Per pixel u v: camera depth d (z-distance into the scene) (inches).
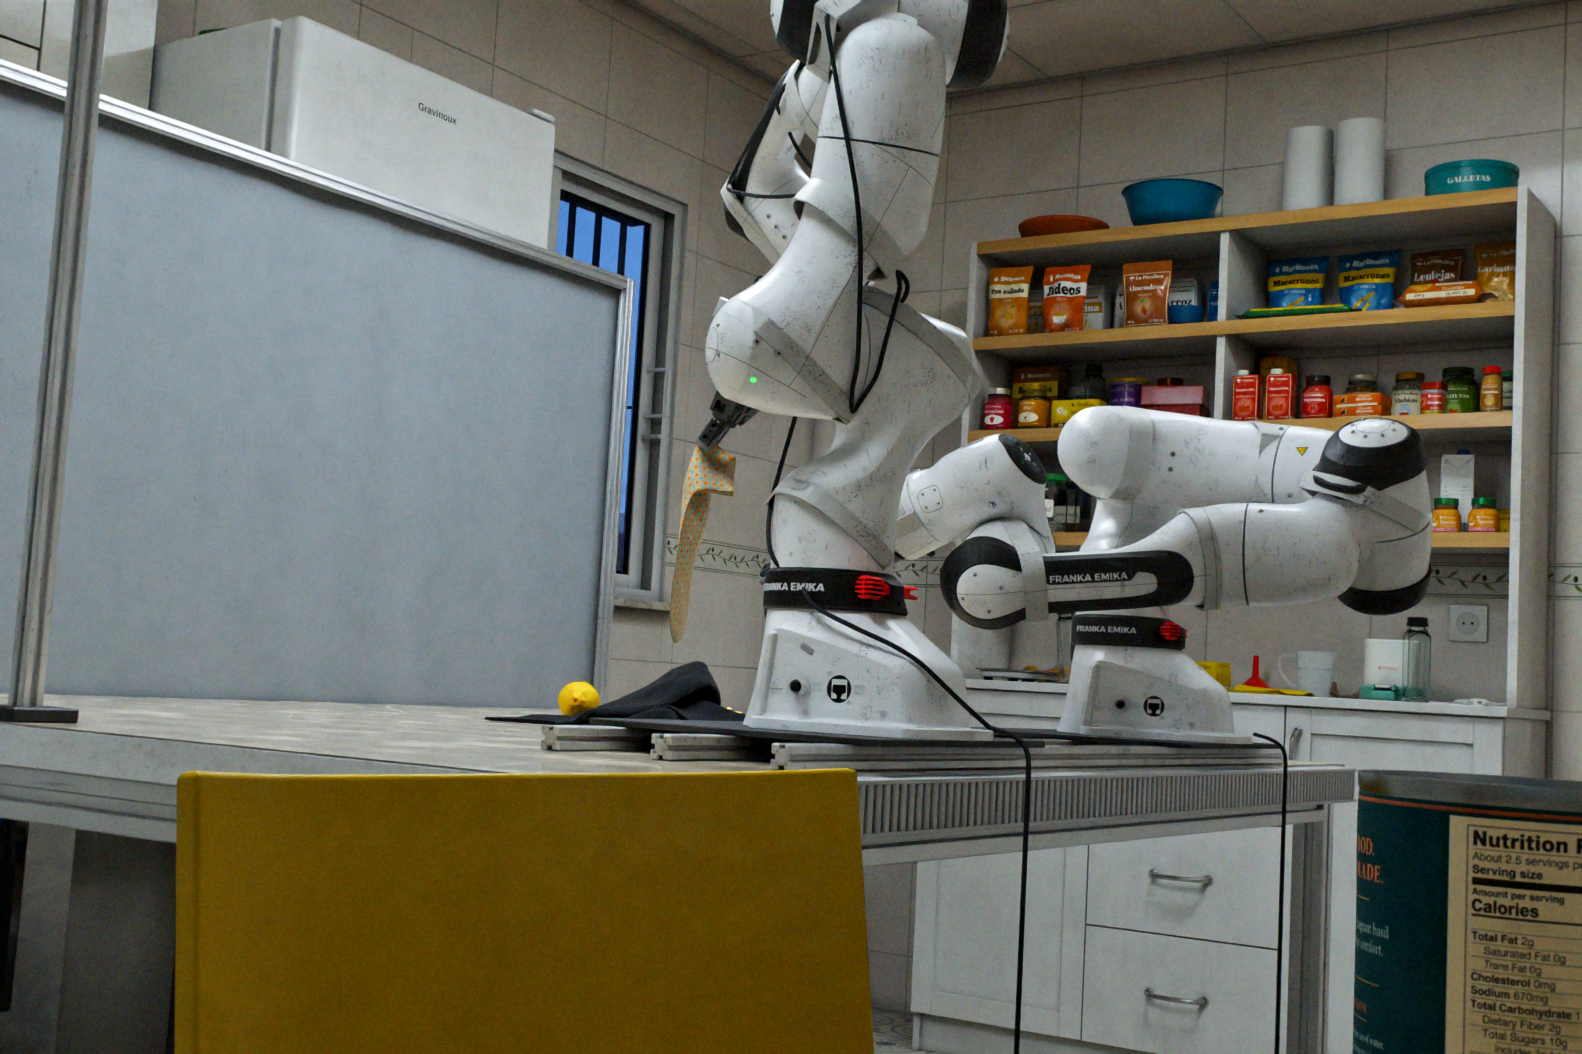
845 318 61.72
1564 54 163.18
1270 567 73.00
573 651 122.35
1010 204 193.05
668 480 182.30
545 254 118.73
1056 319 176.02
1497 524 151.99
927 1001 169.83
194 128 95.37
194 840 23.56
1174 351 177.39
